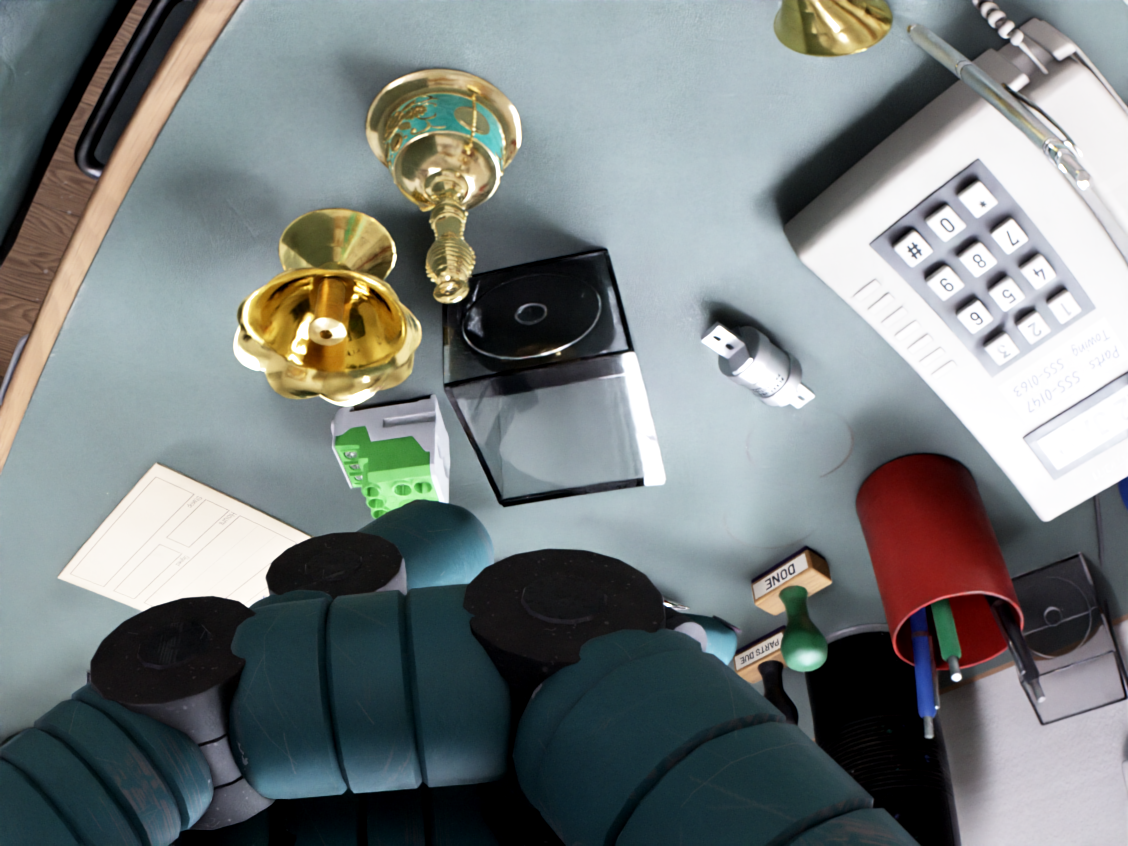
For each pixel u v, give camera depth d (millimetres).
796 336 326
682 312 331
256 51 231
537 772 113
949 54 126
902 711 505
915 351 275
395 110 246
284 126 266
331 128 266
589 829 103
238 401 425
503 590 119
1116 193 136
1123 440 250
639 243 299
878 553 397
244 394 420
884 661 519
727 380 364
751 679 592
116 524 529
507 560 124
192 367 402
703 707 97
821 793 86
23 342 801
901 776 493
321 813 148
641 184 270
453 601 120
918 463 370
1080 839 474
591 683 105
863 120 204
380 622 118
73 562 570
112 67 740
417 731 119
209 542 542
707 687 100
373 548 197
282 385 336
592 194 280
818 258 258
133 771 117
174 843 143
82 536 545
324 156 280
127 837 119
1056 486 296
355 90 247
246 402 425
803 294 302
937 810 481
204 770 124
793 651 469
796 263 286
